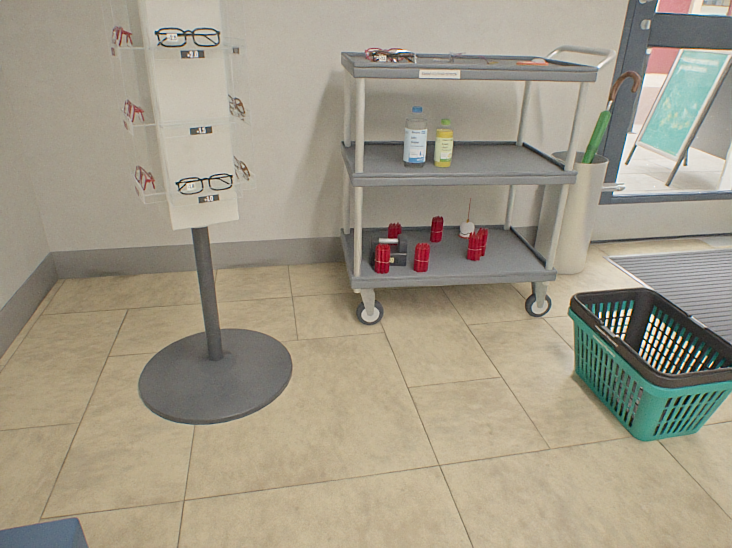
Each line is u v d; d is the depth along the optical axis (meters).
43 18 1.717
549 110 2.222
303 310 1.946
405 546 1.082
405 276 1.753
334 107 2.040
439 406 1.481
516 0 1.994
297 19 1.875
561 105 2.222
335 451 1.317
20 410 1.416
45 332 1.765
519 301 2.050
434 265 1.867
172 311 1.914
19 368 1.583
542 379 1.604
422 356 1.700
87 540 1.071
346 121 1.914
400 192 2.254
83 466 1.248
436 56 1.874
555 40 2.093
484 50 2.056
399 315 1.931
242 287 2.097
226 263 2.231
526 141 2.265
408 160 1.680
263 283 2.133
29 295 1.847
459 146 2.009
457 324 1.884
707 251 2.547
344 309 1.960
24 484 1.193
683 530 1.127
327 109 2.038
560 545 1.091
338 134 2.090
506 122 2.208
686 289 2.169
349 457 1.300
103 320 1.845
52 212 2.002
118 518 1.121
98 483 1.204
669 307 1.538
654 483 1.245
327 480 1.234
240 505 1.163
